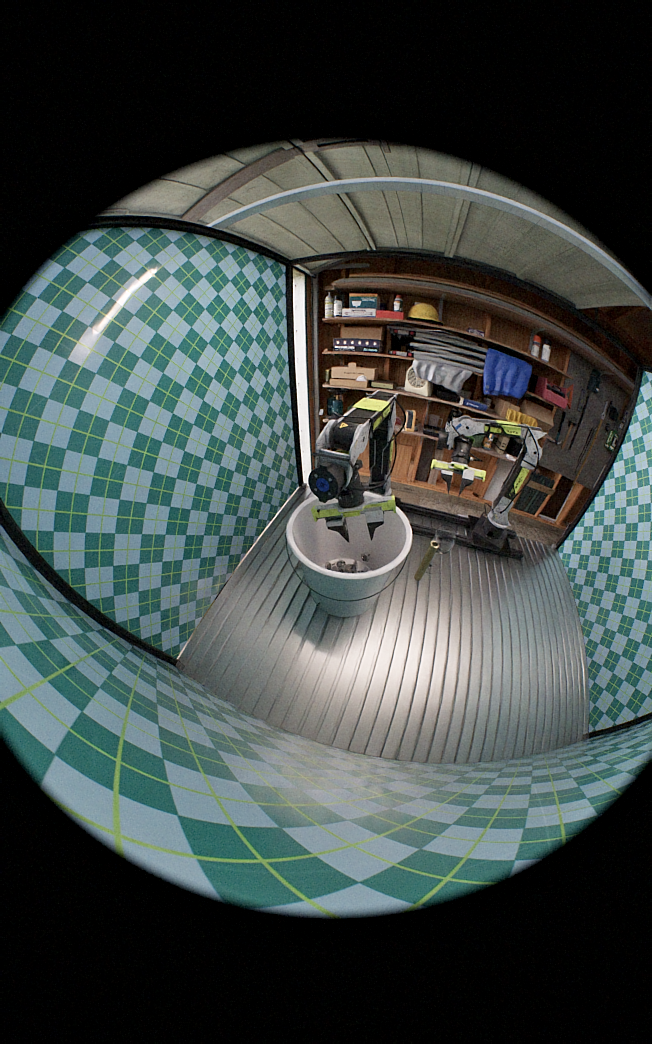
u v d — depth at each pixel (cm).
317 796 9.9
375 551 65.7
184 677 37.7
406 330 115.0
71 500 18.3
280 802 7.4
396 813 7.6
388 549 59.1
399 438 211.3
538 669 40.2
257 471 70.4
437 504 222.7
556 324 55.0
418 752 31.3
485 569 69.9
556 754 13.7
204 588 56.5
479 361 115.0
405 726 37.3
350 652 51.9
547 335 73.0
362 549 69.5
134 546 32.8
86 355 11.7
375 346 128.3
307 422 190.7
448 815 5.9
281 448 81.0
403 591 66.5
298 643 53.5
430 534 80.3
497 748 26.8
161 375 27.5
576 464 130.4
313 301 115.8
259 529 80.7
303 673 47.7
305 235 46.7
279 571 70.5
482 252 38.0
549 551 74.7
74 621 14.2
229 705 36.7
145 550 35.7
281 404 71.5
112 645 20.3
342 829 5.1
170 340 25.0
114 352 16.1
